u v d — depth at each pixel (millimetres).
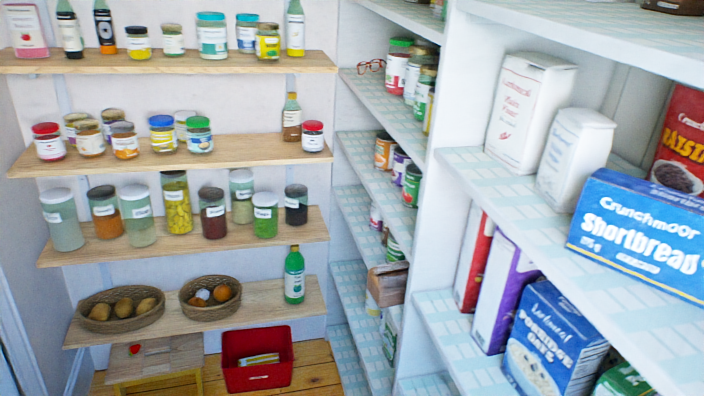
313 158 1562
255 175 1848
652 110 877
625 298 557
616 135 962
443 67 863
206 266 1992
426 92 1174
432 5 1169
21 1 1391
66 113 1530
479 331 962
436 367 1276
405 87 1313
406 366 1242
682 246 539
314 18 1623
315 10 1611
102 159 1453
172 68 1318
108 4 1450
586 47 525
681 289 554
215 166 1488
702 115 688
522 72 799
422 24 958
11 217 1446
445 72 868
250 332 2136
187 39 1553
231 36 1583
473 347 972
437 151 922
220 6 1531
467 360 940
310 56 1537
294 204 1726
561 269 600
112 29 1367
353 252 2097
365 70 1616
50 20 1403
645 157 898
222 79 1642
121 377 1795
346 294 1910
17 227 1482
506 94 837
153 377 1866
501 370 920
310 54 1563
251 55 1497
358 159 1574
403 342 1194
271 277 2105
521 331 845
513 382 885
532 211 730
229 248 1646
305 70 1415
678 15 732
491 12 704
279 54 1424
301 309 1904
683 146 702
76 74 1520
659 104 862
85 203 1688
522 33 869
